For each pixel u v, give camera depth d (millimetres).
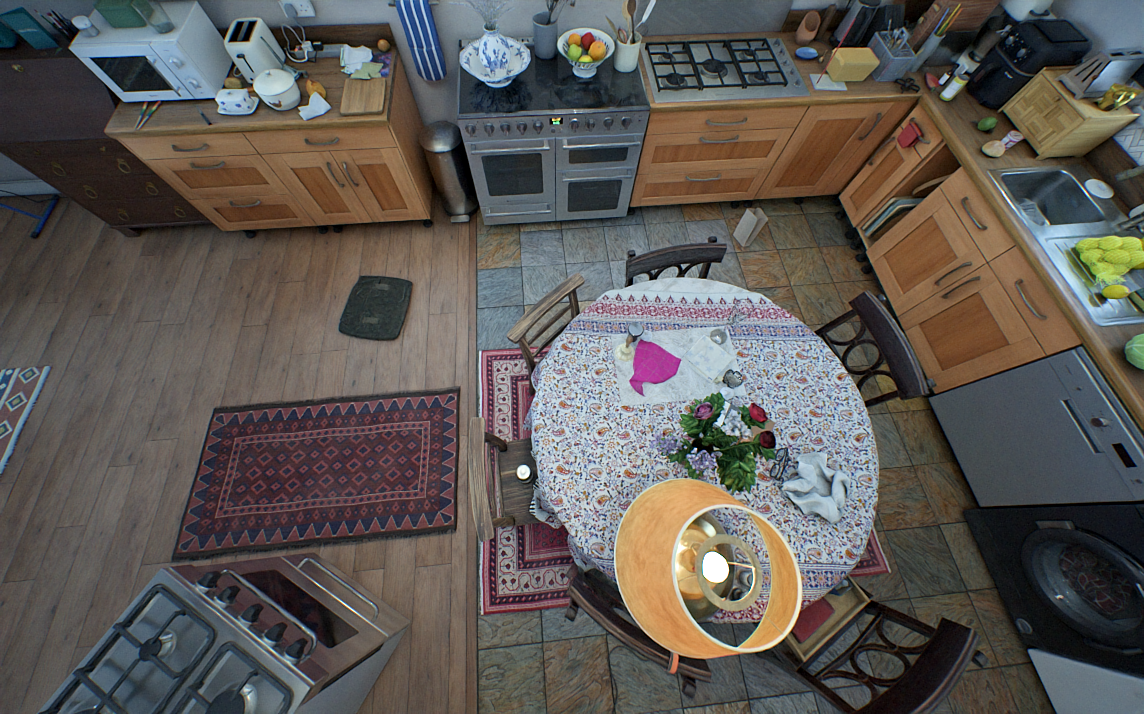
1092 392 1610
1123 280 1641
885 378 2477
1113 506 1562
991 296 1954
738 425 1119
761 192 2801
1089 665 1663
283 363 2444
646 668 1859
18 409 2293
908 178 2359
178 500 2116
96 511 2087
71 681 1100
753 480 1143
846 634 1928
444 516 2103
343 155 2224
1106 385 1575
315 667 1186
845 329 2614
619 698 1812
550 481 1472
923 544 2096
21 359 2423
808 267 2811
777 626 899
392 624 1733
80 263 2712
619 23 2301
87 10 2022
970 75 2203
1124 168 1877
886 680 1277
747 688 1836
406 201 2571
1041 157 1984
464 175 2630
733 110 2197
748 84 2167
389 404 2345
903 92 2198
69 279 2659
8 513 2076
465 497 2149
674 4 2237
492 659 1862
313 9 2098
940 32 2101
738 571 1361
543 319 2602
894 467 2257
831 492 1475
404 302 2601
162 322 2542
